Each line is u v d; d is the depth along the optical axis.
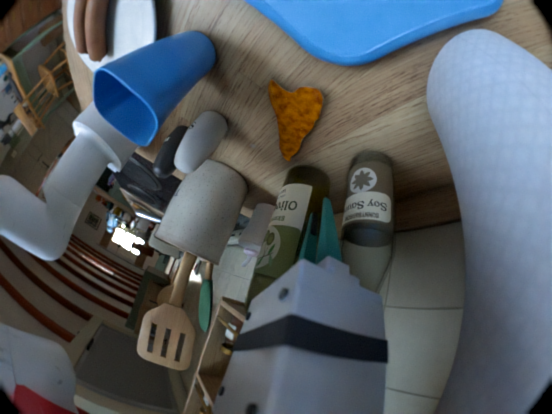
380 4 0.052
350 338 0.059
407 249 0.196
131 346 0.511
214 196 0.270
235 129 0.221
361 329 0.065
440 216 0.169
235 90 0.168
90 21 0.058
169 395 0.341
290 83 0.147
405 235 0.207
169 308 0.188
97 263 3.500
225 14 0.096
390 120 0.143
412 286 0.167
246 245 0.359
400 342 0.140
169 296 0.322
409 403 0.081
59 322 0.764
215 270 0.724
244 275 0.507
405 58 0.089
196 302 0.734
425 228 0.186
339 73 0.124
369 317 0.072
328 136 0.189
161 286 1.472
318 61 0.120
